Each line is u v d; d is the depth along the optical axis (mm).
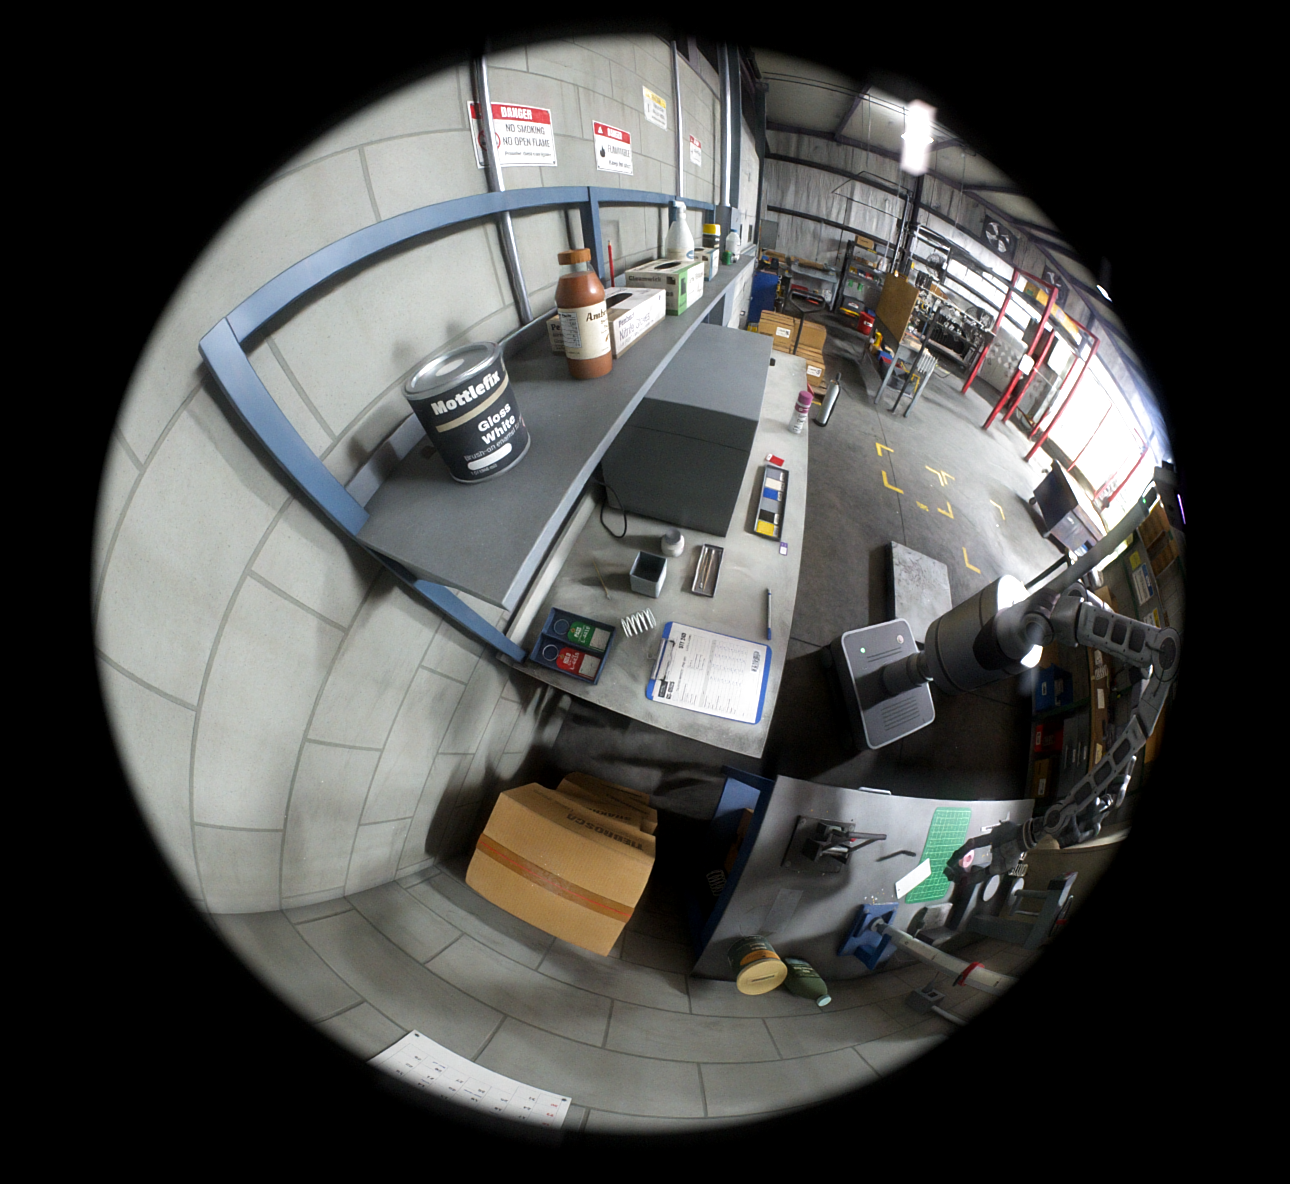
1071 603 307
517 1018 204
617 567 1010
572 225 452
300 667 295
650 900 968
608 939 456
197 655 124
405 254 217
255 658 218
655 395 687
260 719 218
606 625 895
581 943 448
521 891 514
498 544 287
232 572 177
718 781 1454
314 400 225
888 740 1212
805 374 1590
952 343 4135
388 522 313
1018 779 1047
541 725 1333
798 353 2803
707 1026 255
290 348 157
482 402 255
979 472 2505
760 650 864
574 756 1545
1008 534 2073
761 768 1467
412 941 300
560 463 332
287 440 180
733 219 1106
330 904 239
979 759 1240
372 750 449
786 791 726
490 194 212
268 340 123
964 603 829
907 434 2728
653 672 852
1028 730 1202
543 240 418
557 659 875
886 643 1441
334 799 343
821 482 2343
